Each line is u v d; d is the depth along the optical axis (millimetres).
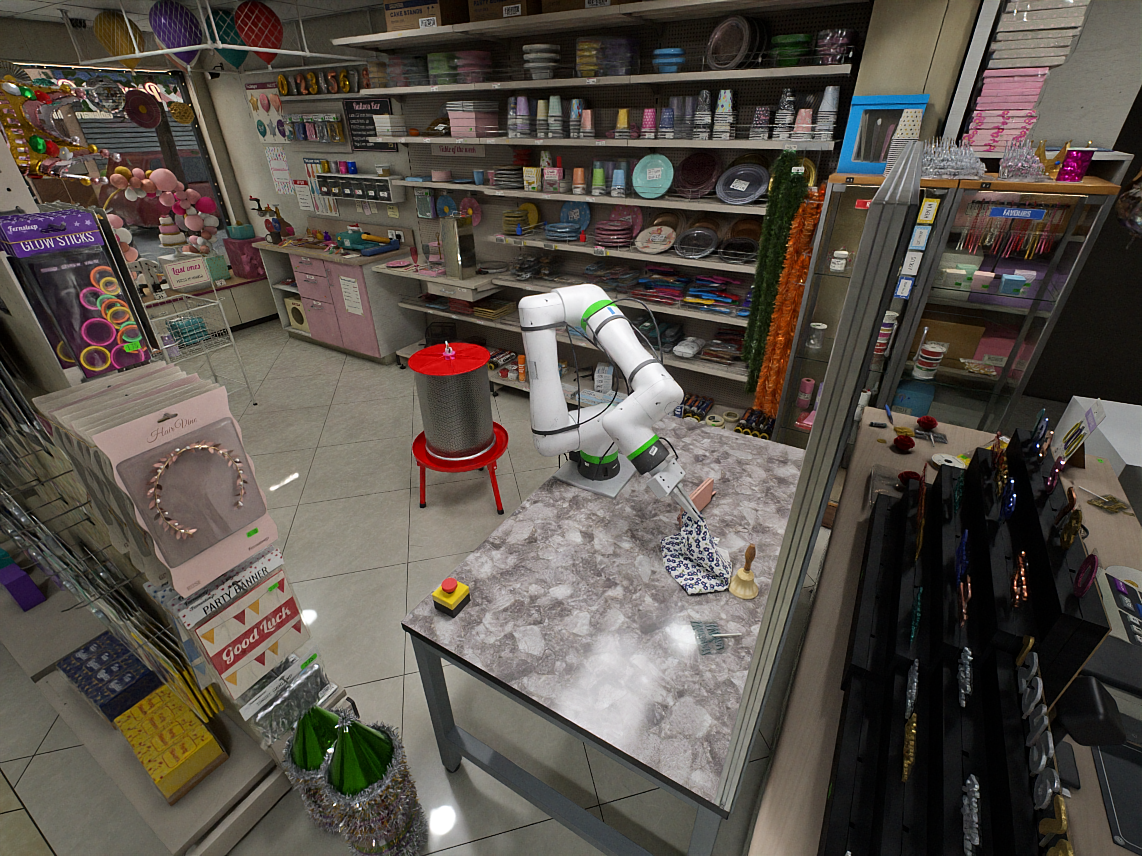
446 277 3637
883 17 2026
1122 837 772
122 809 1609
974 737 724
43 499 1711
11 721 1849
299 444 3415
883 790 731
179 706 1598
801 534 629
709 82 2720
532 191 3186
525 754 1737
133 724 1551
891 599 1056
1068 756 861
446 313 3985
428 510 2826
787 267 2415
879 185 1975
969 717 748
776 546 1560
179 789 1471
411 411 3787
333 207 4728
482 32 2968
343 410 3810
